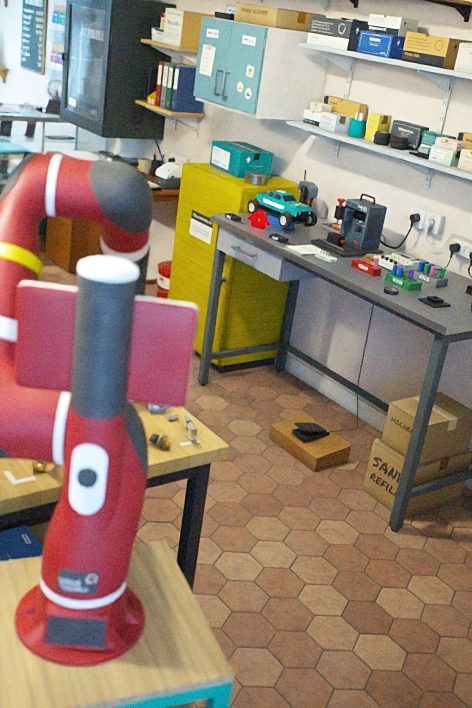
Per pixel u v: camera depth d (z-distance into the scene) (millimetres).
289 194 3810
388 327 3900
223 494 3306
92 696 1211
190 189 4328
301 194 4000
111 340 1125
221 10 4624
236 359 4395
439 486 3290
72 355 1190
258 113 3868
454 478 3335
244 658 2489
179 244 4480
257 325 4387
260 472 3503
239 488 3363
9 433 1240
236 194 4014
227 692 1300
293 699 2367
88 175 1368
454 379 3622
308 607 2744
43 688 1212
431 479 3324
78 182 1364
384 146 3529
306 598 2786
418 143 3525
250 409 4039
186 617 1392
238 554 2958
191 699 1277
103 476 1202
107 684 1235
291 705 2347
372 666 2532
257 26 3752
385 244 3709
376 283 3215
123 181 1367
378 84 3763
